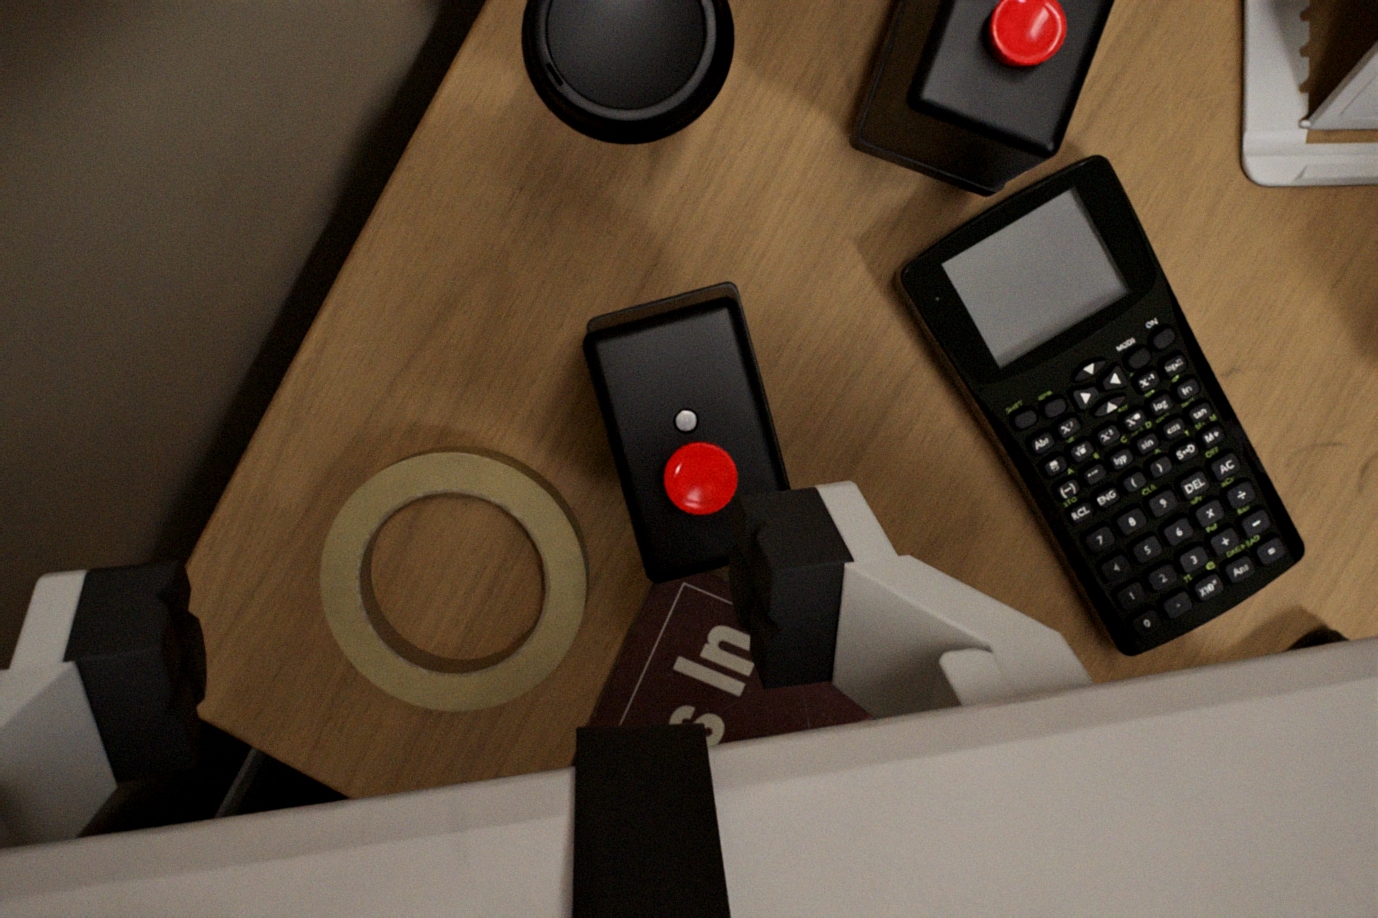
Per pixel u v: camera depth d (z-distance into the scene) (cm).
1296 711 10.8
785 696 50.7
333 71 42.6
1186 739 10.5
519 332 50.2
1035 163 38.4
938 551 51.5
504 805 9.8
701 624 50.3
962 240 47.7
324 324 50.1
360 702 52.0
